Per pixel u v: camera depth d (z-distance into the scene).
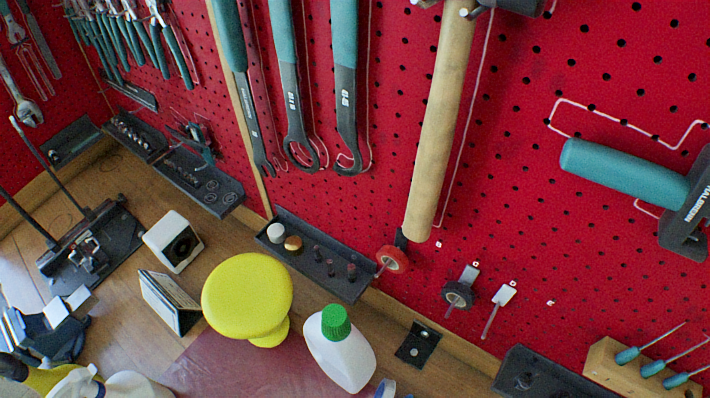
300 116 0.387
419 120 0.311
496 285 0.403
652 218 0.223
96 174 0.951
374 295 0.635
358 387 0.487
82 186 0.918
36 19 0.638
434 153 0.279
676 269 0.231
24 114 0.710
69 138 0.877
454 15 0.194
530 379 0.426
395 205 0.420
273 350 0.625
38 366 0.526
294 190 0.553
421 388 0.578
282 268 0.540
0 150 0.697
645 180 0.184
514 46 0.215
